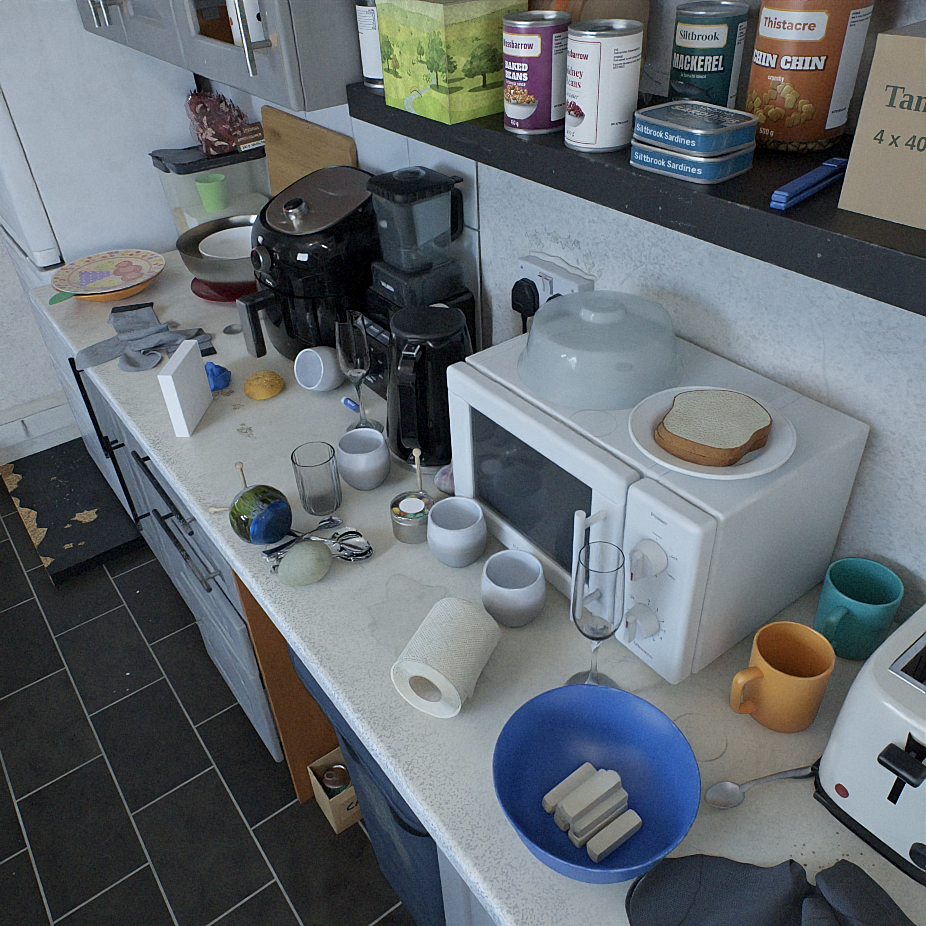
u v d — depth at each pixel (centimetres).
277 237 150.1
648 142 77.5
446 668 90.9
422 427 128.2
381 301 146.0
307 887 171.6
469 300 144.9
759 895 75.6
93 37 192.2
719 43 84.3
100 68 195.8
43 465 292.0
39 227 203.5
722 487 86.3
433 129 102.1
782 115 77.9
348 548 117.6
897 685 74.3
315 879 172.8
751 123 73.5
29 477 286.5
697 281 108.2
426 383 124.4
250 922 166.6
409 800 89.2
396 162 156.1
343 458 126.5
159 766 196.4
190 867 176.3
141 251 205.4
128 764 197.4
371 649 104.4
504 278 143.2
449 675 90.6
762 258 70.3
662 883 79.1
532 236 132.4
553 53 86.0
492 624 97.7
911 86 60.3
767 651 94.8
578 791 84.0
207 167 192.7
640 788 86.2
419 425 123.5
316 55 111.8
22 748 202.7
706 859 80.7
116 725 206.5
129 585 246.9
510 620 103.1
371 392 155.2
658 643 94.2
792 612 106.0
